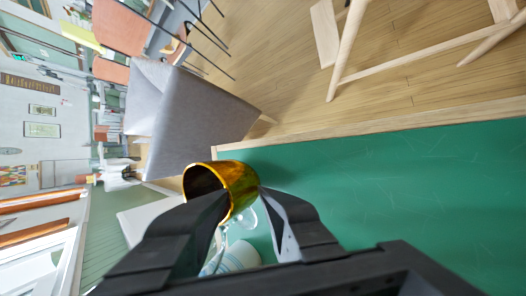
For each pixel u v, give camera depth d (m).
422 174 0.086
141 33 0.670
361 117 0.624
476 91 0.436
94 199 2.029
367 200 0.104
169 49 0.895
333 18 0.424
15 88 3.266
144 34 0.678
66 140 3.782
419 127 0.086
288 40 0.840
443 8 0.471
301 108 0.801
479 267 0.074
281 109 0.886
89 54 2.945
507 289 0.069
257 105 1.013
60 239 1.063
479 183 0.073
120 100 4.949
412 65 0.521
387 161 0.096
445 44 0.365
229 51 1.195
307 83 0.774
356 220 0.108
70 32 0.990
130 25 0.623
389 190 0.096
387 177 0.096
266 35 0.942
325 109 0.719
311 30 0.752
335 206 0.117
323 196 0.123
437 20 0.480
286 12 0.842
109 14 0.565
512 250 0.068
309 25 0.757
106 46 0.713
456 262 0.079
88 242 0.902
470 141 0.074
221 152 0.220
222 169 0.114
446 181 0.080
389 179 0.095
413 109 0.523
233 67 1.168
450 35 0.464
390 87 0.561
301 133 0.135
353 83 0.639
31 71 3.330
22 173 3.159
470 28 0.439
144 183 3.131
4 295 0.603
